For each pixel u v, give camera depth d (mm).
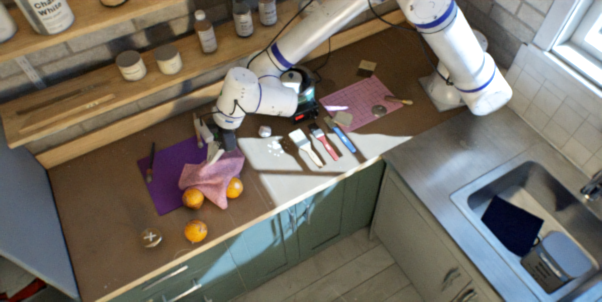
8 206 1212
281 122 1825
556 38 1518
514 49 1701
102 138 1732
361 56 2055
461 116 1820
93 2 1239
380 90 1922
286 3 1707
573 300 1374
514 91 1784
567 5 1411
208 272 1788
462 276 1652
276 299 2271
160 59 1430
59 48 1393
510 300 1376
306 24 1375
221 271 1850
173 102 1790
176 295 1790
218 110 1371
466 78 1491
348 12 1330
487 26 1773
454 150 1718
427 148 1725
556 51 1542
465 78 1492
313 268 2367
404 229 1951
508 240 1671
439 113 1844
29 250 1209
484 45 1662
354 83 1952
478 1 1758
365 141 1761
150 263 1470
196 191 1549
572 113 1583
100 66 1517
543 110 1694
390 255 2405
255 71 1450
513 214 1735
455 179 1640
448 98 1827
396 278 2330
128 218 1570
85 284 1430
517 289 1396
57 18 1135
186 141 1767
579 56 1523
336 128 1743
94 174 1683
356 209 2156
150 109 1758
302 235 2033
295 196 1616
